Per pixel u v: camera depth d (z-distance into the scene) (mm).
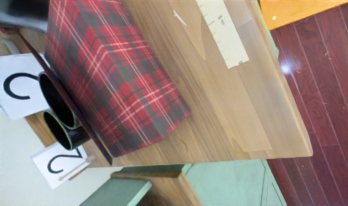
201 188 499
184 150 255
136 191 471
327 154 924
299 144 156
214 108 192
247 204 704
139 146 192
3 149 494
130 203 435
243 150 194
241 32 143
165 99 185
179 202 454
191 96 203
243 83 161
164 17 178
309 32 750
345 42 701
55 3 164
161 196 501
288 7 745
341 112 809
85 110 235
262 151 181
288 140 160
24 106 336
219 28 151
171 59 196
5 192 472
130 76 162
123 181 587
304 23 747
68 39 179
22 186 501
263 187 885
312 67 797
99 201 531
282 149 167
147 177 499
